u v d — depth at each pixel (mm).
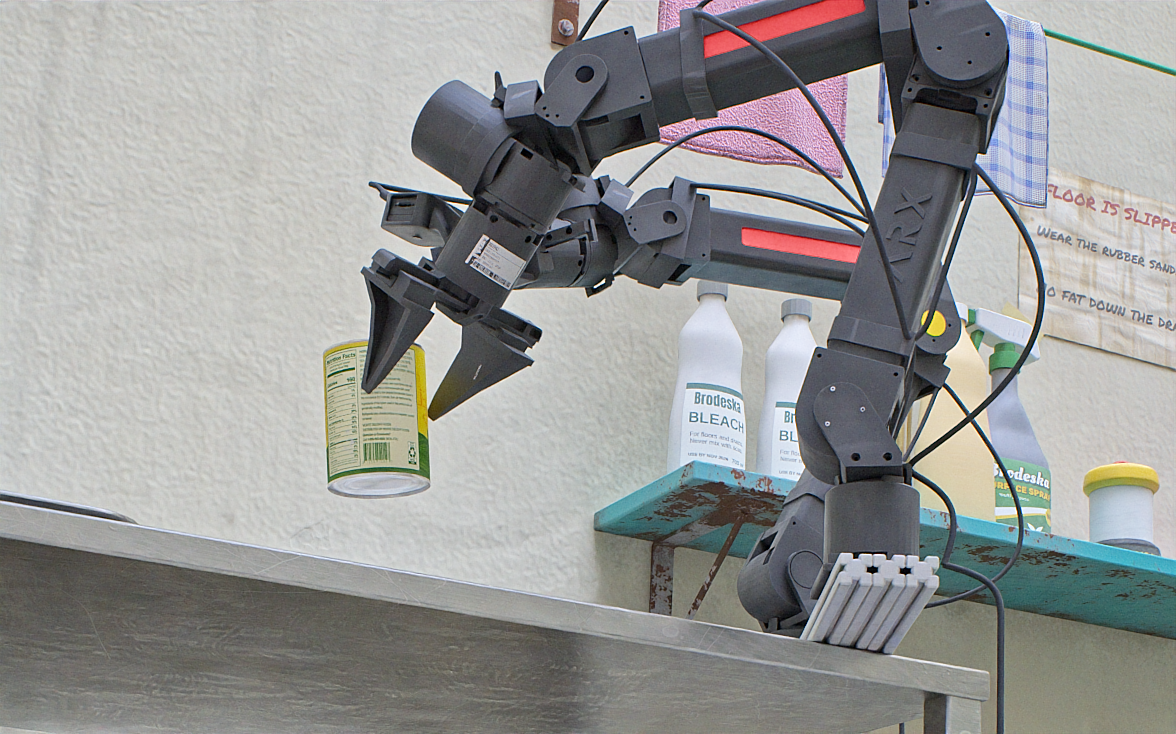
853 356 1324
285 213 1968
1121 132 2435
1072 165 2395
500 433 2027
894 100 1399
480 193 1424
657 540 2066
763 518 1977
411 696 1535
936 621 2211
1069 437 2328
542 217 1420
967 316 2114
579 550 2043
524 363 1487
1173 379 2408
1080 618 2272
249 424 1918
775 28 1389
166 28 1946
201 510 1886
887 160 2082
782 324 2188
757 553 1738
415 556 1968
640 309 2117
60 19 1904
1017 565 2084
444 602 1274
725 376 2018
